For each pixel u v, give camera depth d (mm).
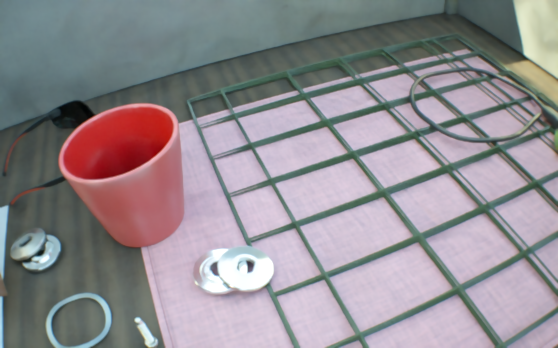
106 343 344
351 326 340
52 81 599
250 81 611
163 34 623
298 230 417
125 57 622
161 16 606
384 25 735
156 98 621
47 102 614
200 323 354
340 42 697
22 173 525
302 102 576
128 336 349
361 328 338
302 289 372
